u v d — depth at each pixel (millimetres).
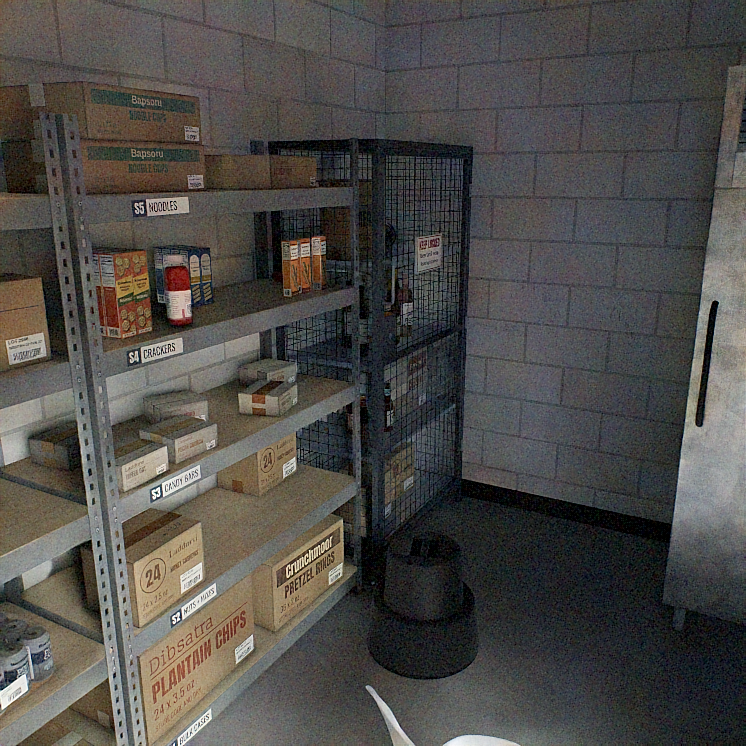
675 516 2546
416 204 3628
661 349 3209
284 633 2560
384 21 3468
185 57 2392
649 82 2976
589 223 3232
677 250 3079
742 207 2212
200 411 2316
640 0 2921
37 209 1479
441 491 3615
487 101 3326
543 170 3276
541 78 3185
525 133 3276
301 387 2713
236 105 2641
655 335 3209
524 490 3716
